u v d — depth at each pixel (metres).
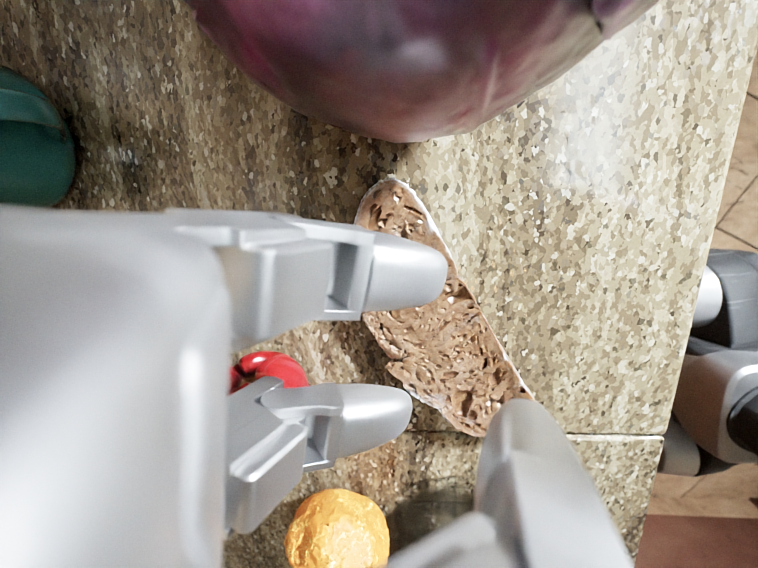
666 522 1.220
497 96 0.090
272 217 0.088
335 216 0.200
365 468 0.261
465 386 0.213
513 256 0.197
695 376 0.384
